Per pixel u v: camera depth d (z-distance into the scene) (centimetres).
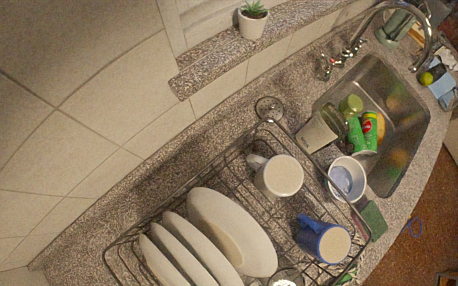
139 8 14.1
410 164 43.5
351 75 69.3
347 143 63.7
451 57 54.1
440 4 48.0
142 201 42.2
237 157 44.8
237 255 25.9
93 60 15.2
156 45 19.3
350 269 34.7
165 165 44.5
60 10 9.4
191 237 23.5
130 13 14.0
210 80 27.4
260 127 46.8
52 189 23.7
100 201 37.3
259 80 44.8
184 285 20.7
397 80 55.7
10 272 26.3
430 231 114.6
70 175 25.1
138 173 39.0
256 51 28.9
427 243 111.8
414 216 119.9
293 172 31.8
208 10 26.7
